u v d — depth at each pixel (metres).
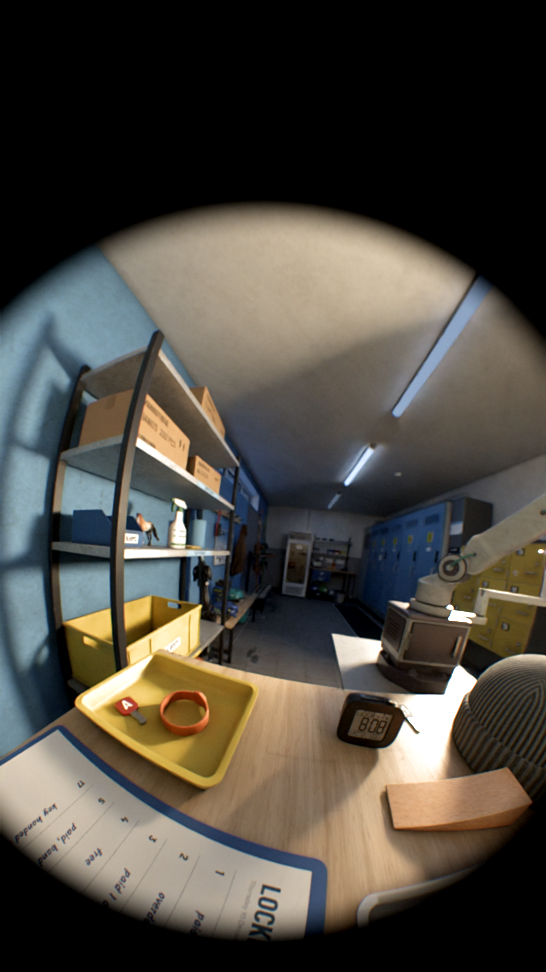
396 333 0.627
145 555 0.593
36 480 0.474
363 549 4.870
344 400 1.261
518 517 0.265
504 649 1.039
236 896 0.054
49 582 0.566
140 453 0.520
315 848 0.090
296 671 1.777
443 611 0.421
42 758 0.109
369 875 0.063
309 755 0.186
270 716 0.245
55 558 0.565
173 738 0.186
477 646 1.620
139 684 0.262
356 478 2.740
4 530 0.401
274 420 1.670
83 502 0.679
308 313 0.640
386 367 0.867
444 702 0.257
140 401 0.434
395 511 4.051
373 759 0.174
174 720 0.212
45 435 0.457
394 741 0.196
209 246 0.325
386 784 0.141
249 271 0.447
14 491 0.410
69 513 0.627
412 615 0.438
